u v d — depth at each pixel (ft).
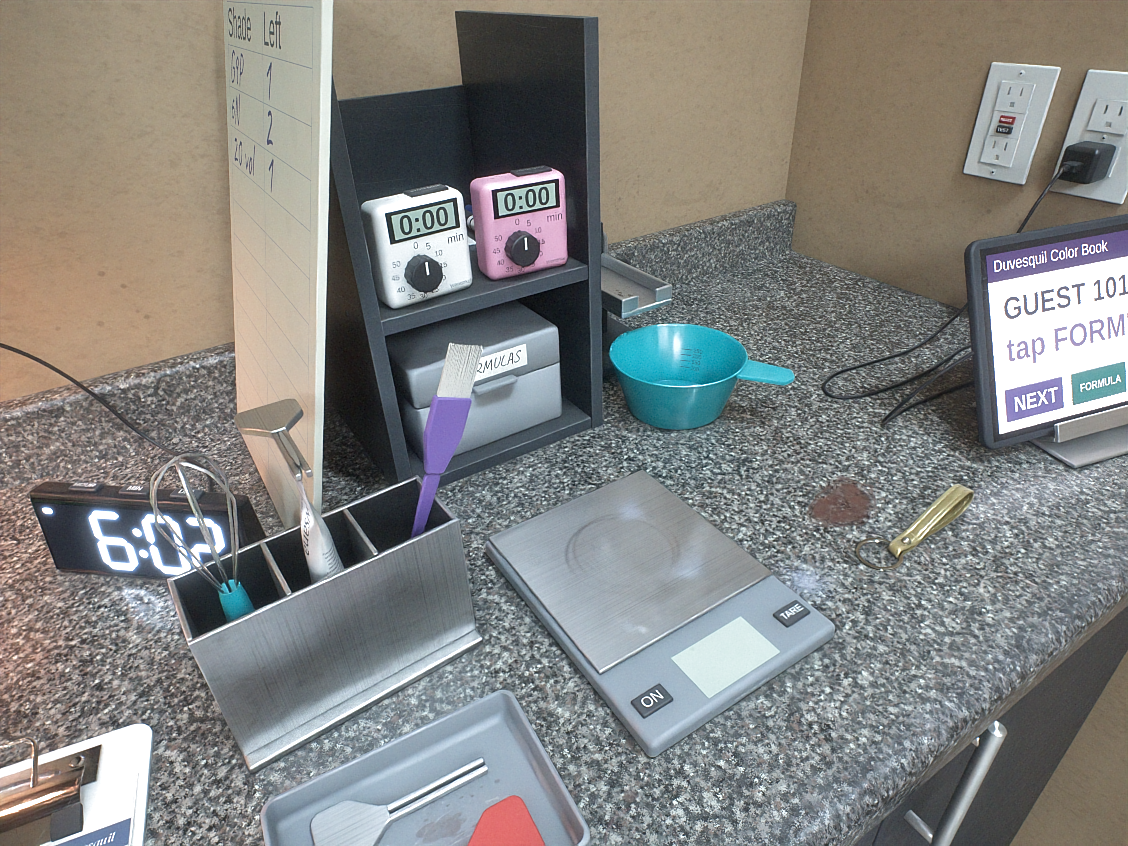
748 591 1.545
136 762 1.307
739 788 1.233
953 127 2.625
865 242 3.098
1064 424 1.955
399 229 1.611
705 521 1.722
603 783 1.250
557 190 1.788
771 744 1.299
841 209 3.147
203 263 2.141
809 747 1.292
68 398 2.036
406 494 1.478
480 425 2.032
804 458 2.031
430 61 2.235
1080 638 1.535
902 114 2.773
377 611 1.336
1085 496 1.845
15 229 1.860
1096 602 1.551
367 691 1.406
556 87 1.770
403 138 2.148
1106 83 2.181
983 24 2.430
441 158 2.240
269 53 1.460
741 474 1.980
